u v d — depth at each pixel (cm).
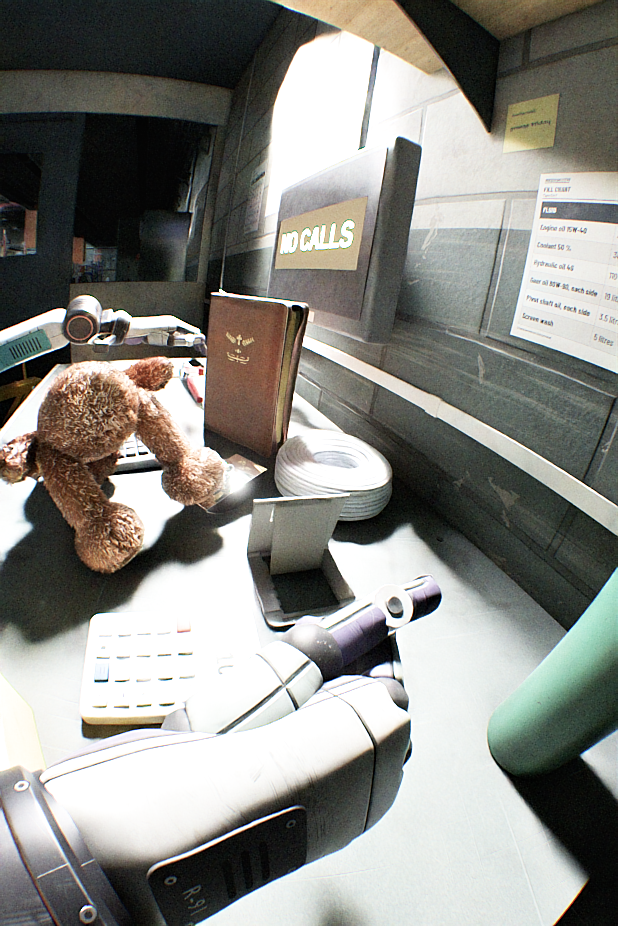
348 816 6.9
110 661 22.5
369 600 11.9
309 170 75.7
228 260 154.8
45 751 15.6
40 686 19.7
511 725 18.8
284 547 34.9
